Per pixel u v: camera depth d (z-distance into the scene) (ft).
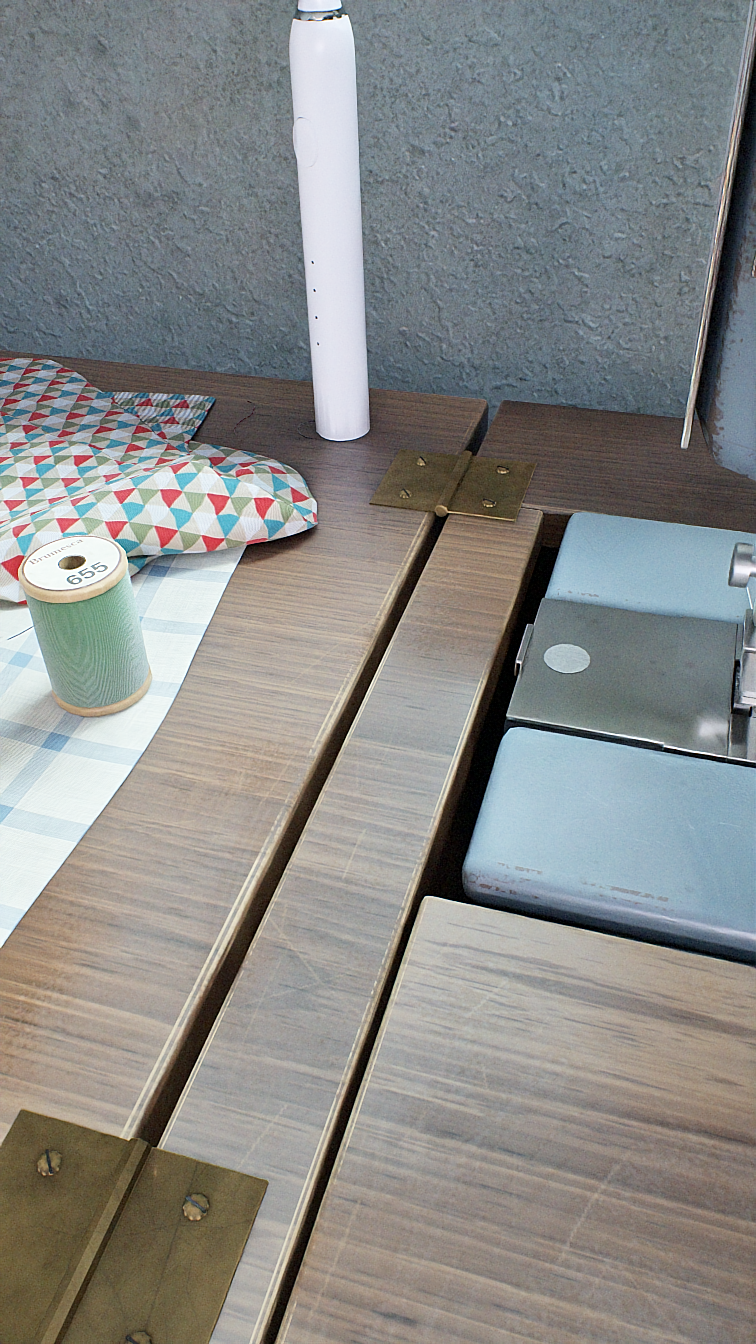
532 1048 0.798
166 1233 0.703
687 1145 0.739
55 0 1.621
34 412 1.587
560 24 1.449
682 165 1.511
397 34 1.514
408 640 1.170
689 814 0.939
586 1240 0.694
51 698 1.114
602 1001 0.826
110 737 1.068
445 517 1.436
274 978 0.851
